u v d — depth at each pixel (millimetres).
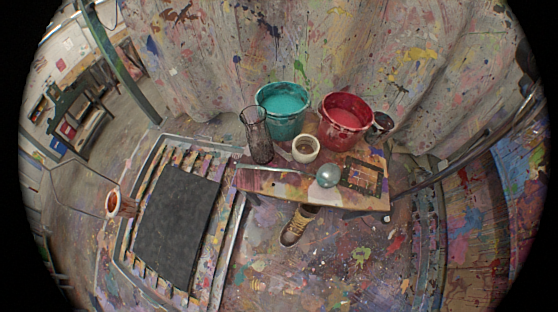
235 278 575
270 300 515
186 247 594
